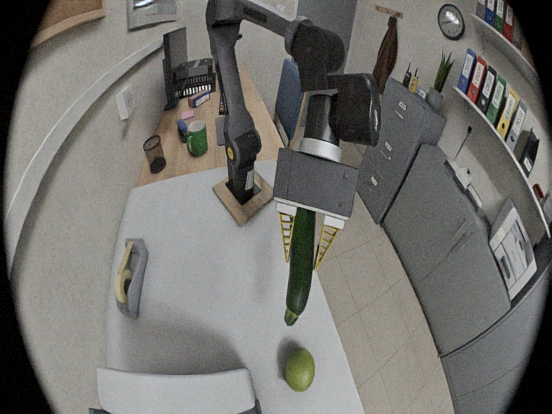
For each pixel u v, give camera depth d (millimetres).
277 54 1735
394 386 760
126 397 88
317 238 1427
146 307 304
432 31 838
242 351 303
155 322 292
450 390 576
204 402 142
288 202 261
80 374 93
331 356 312
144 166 607
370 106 169
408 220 1220
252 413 220
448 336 738
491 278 439
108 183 359
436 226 942
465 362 520
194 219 466
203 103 973
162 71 847
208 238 440
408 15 1020
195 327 312
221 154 691
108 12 201
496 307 353
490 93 392
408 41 1153
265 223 491
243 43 1547
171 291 343
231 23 315
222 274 392
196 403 135
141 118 606
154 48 627
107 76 282
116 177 409
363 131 185
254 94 1101
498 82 293
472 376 402
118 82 373
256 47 1618
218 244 435
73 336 115
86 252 228
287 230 267
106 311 262
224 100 386
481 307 486
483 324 436
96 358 164
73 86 150
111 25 242
